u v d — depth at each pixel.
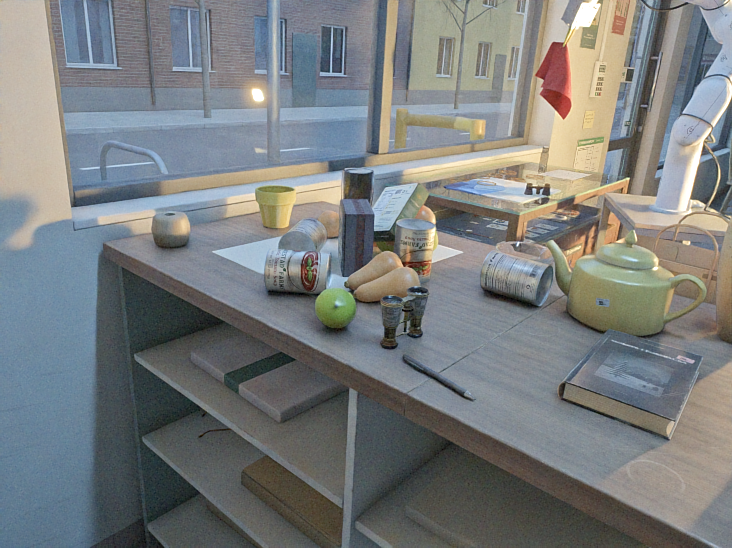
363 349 0.860
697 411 0.745
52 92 1.144
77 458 1.402
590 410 0.733
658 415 0.681
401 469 1.013
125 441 1.494
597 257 0.986
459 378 0.793
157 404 1.466
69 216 1.233
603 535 0.900
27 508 1.338
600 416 0.722
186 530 1.530
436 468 1.065
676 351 0.843
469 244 1.411
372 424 0.900
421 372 0.804
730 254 0.906
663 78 4.232
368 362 0.823
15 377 1.238
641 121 4.343
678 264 1.152
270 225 1.453
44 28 1.104
